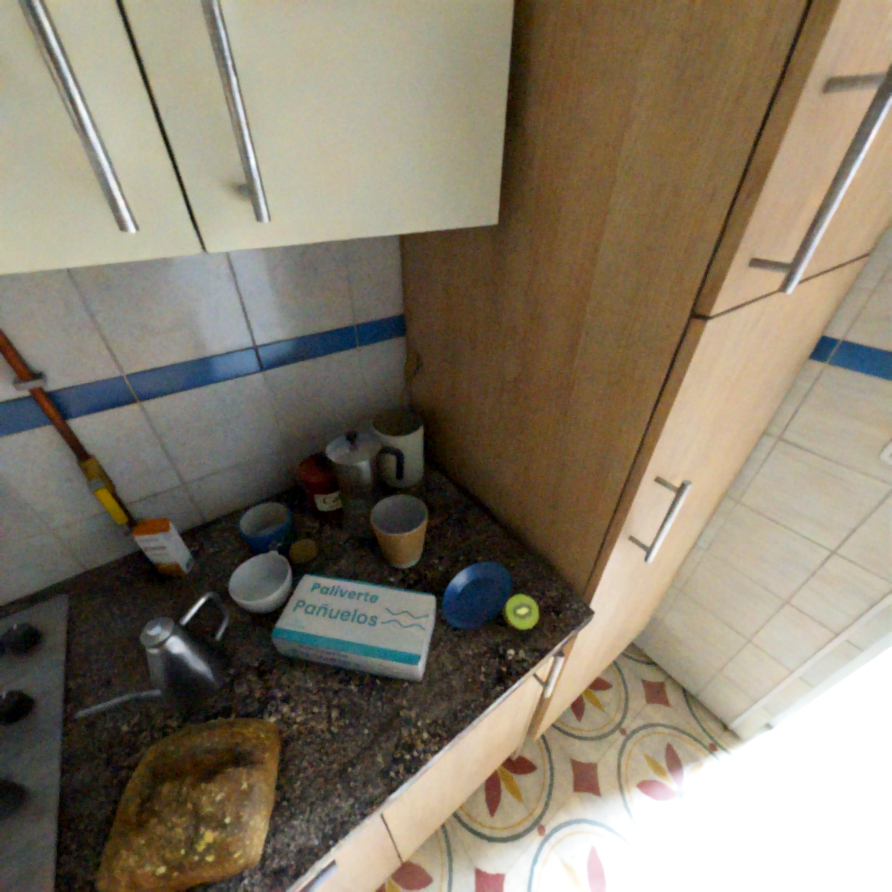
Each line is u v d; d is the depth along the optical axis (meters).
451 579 0.708
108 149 0.275
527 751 1.243
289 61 0.308
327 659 0.570
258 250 0.643
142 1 0.253
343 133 0.353
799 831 1.096
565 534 0.683
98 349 0.582
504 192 0.528
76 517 0.674
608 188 0.418
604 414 0.526
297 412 0.829
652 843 1.076
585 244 0.462
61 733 0.513
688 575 1.212
